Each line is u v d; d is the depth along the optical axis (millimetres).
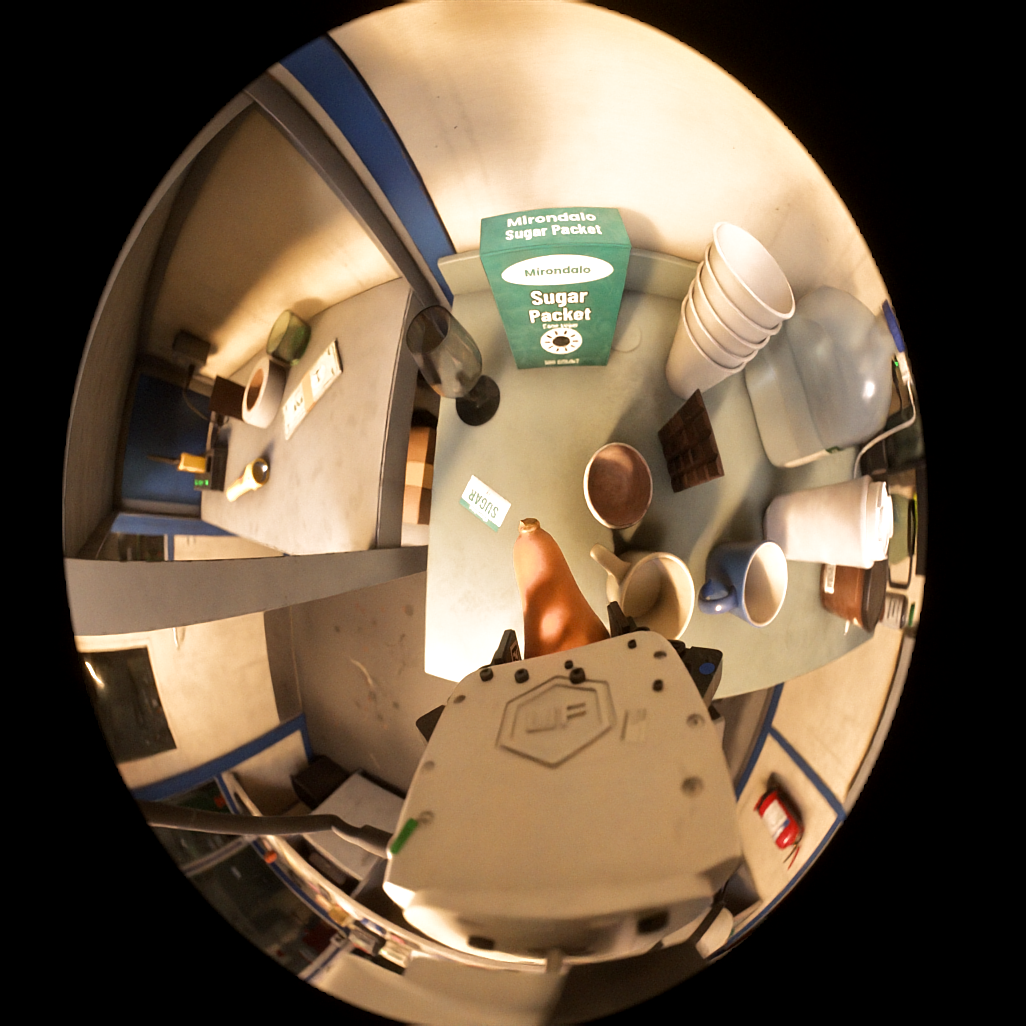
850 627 159
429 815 50
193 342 301
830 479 208
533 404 349
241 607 140
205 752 604
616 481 311
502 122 129
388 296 350
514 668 113
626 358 320
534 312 243
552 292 214
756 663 247
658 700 64
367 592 1420
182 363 300
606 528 320
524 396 352
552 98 94
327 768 1388
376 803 1140
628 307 320
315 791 1128
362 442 342
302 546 367
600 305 221
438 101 100
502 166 184
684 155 101
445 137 145
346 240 266
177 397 408
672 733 51
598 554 251
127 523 232
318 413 371
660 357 307
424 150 158
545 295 218
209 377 501
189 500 515
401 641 1356
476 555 358
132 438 232
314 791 1124
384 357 342
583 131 125
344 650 1458
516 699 92
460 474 369
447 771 65
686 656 102
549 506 339
